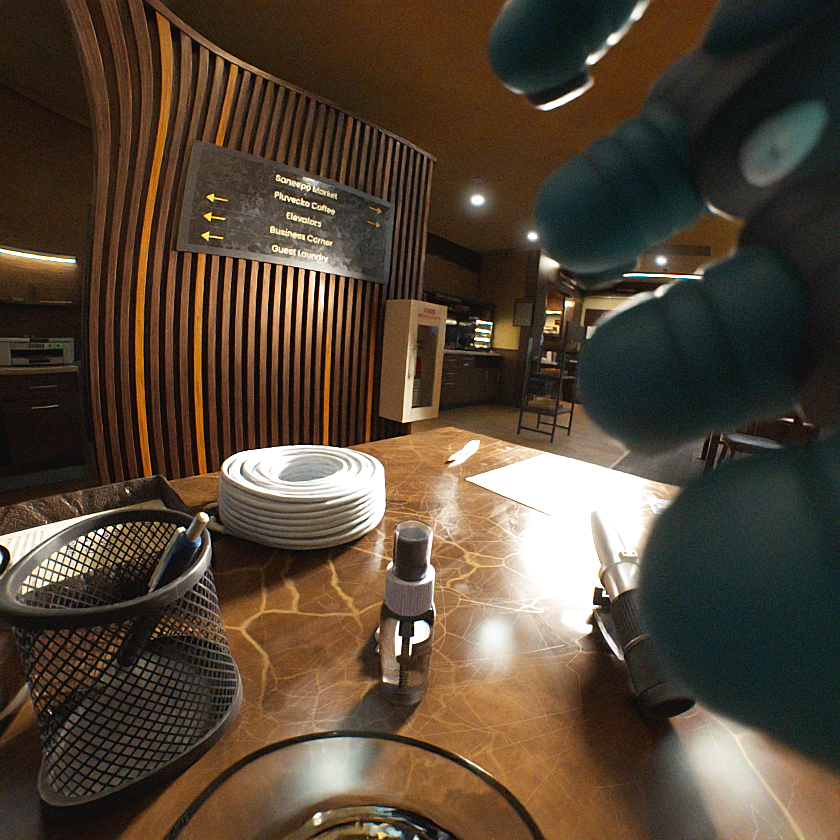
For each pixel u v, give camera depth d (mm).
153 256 1033
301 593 246
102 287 923
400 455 590
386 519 374
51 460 1894
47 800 97
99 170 801
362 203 1605
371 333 1843
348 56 1586
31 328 1990
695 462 3539
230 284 1256
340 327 1690
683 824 108
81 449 2018
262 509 277
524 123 2242
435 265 5464
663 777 122
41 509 241
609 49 1362
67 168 1951
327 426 1745
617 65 1457
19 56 1611
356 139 1499
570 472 567
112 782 104
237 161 1123
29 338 1837
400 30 1388
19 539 217
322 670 181
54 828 98
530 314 5801
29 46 1550
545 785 121
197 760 115
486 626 231
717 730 141
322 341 1664
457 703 169
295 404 1587
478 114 2196
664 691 145
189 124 970
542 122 2191
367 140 1545
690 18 1171
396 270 1909
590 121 2061
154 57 842
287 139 1281
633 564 231
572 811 111
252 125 1126
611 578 228
